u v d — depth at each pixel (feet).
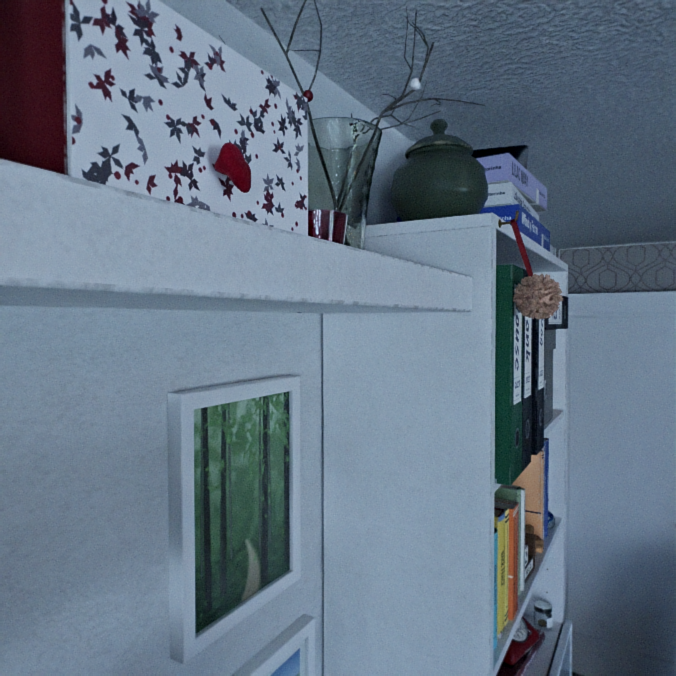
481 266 2.511
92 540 1.761
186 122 1.109
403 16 2.394
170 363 2.039
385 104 3.360
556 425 4.763
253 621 2.489
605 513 9.041
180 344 2.081
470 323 2.544
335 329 2.918
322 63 2.827
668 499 8.578
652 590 8.721
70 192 0.766
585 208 6.447
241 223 1.086
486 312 2.505
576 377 9.216
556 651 4.344
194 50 1.126
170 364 2.039
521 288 2.464
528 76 2.980
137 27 0.999
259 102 1.317
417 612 2.716
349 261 1.476
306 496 2.862
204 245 0.997
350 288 1.483
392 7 2.325
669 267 9.075
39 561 1.609
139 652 1.931
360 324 2.840
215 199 1.186
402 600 2.757
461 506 2.588
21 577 1.563
